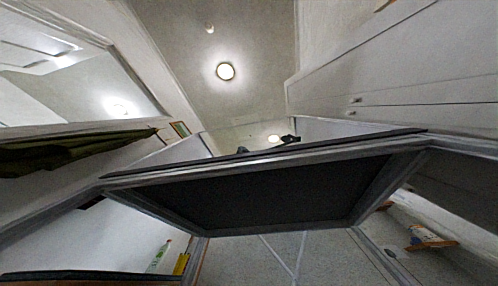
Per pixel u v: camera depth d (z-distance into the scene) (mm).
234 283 827
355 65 459
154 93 1287
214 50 1554
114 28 1071
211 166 347
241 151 612
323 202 554
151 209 497
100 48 980
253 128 2334
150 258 787
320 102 731
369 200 484
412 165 318
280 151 335
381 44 363
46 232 473
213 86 1836
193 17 1359
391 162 358
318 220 716
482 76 226
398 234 912
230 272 888
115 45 1018
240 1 1288
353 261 817
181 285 554
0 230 226
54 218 277
